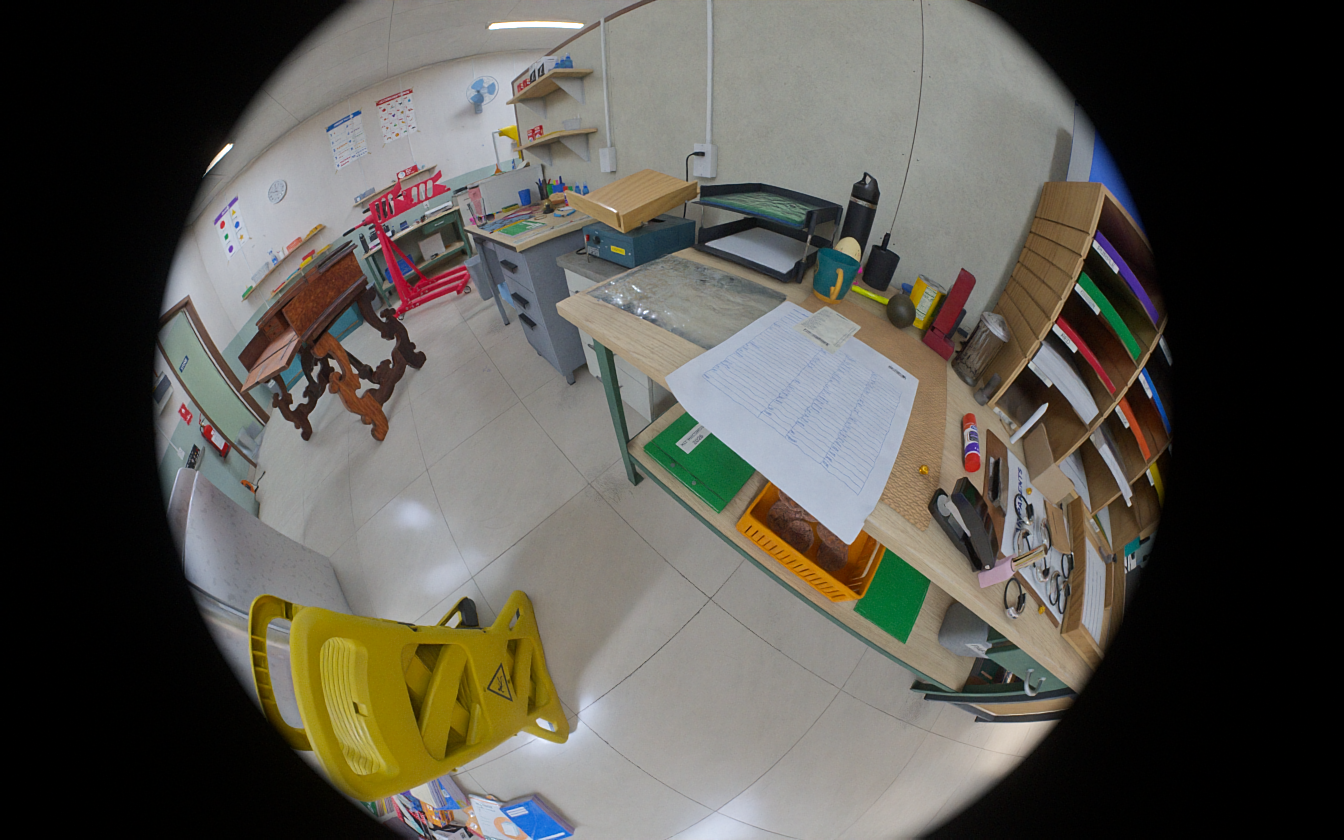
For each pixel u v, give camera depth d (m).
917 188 0.387
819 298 0.484
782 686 0.536
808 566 0.516
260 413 1.031
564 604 0.740
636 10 0.365
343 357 0.854
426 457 1.080
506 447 1.134
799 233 0.689
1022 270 0.233
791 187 0.638
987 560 0.140
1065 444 0.164
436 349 1.643
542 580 0.788
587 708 0.506
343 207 1.426
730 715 0.489
